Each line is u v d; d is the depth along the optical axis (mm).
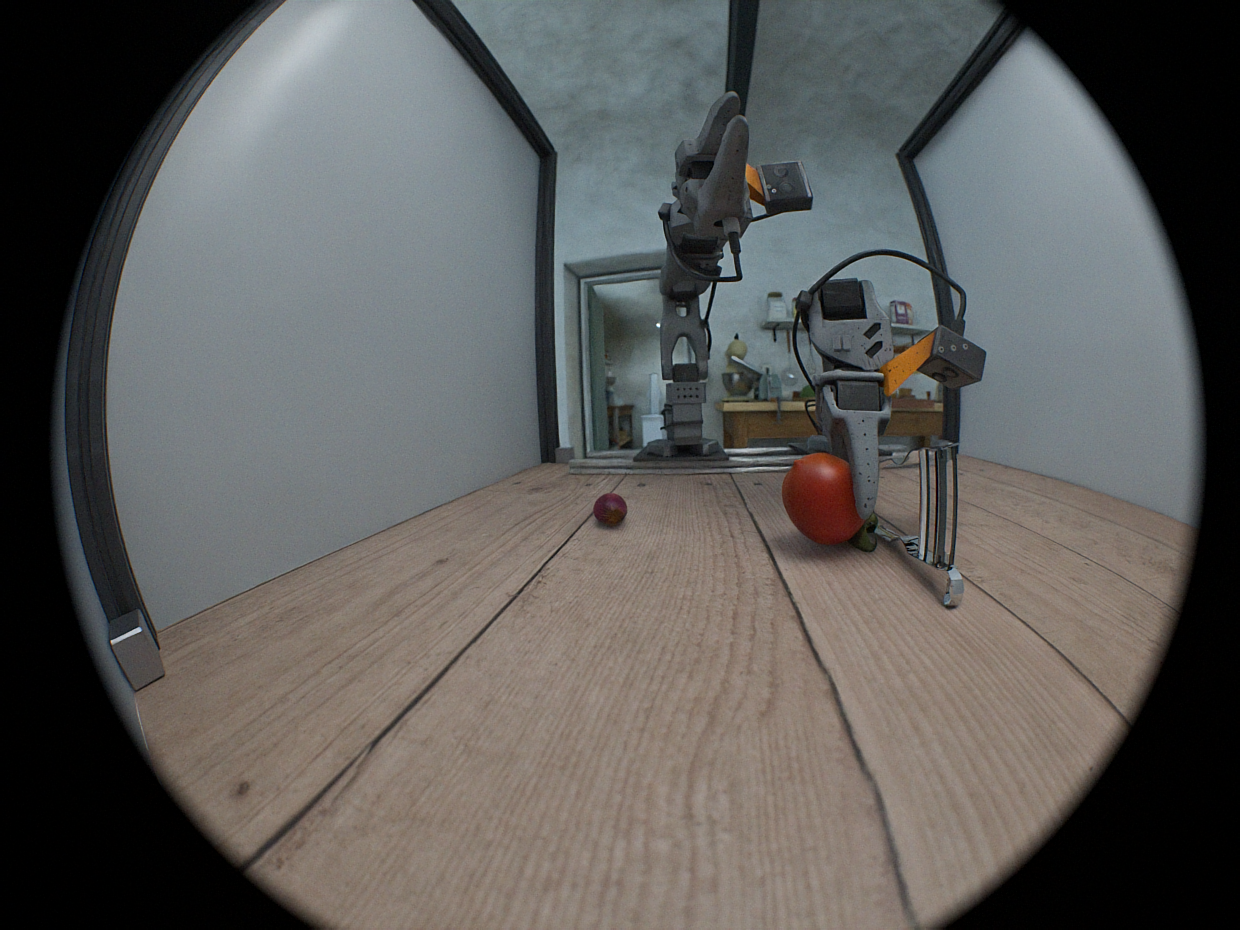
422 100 215
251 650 73
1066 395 191
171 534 64
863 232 1921
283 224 128
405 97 190
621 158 1879
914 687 72
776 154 1630
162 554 54
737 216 186
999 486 252
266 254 123
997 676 54
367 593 153
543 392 613
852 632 115
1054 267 162
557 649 127
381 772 50
